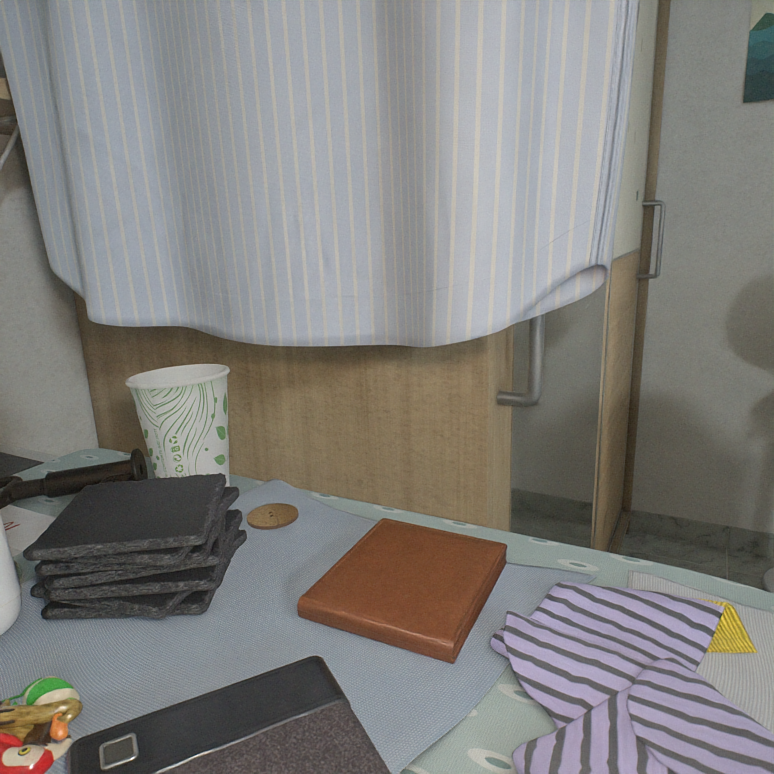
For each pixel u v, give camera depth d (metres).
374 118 0.364
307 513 0.480
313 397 0.681
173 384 0.451
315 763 0.241
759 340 1.871
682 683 0.272
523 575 0.390
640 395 2.074
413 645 0.317
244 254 0.412
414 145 0.332
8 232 0.756
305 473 0.714
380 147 0.367
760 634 0.328
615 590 0.349
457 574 0.368
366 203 0.381
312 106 0.371
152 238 0.468
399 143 0.351
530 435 0.775
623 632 0.326
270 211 0.394
